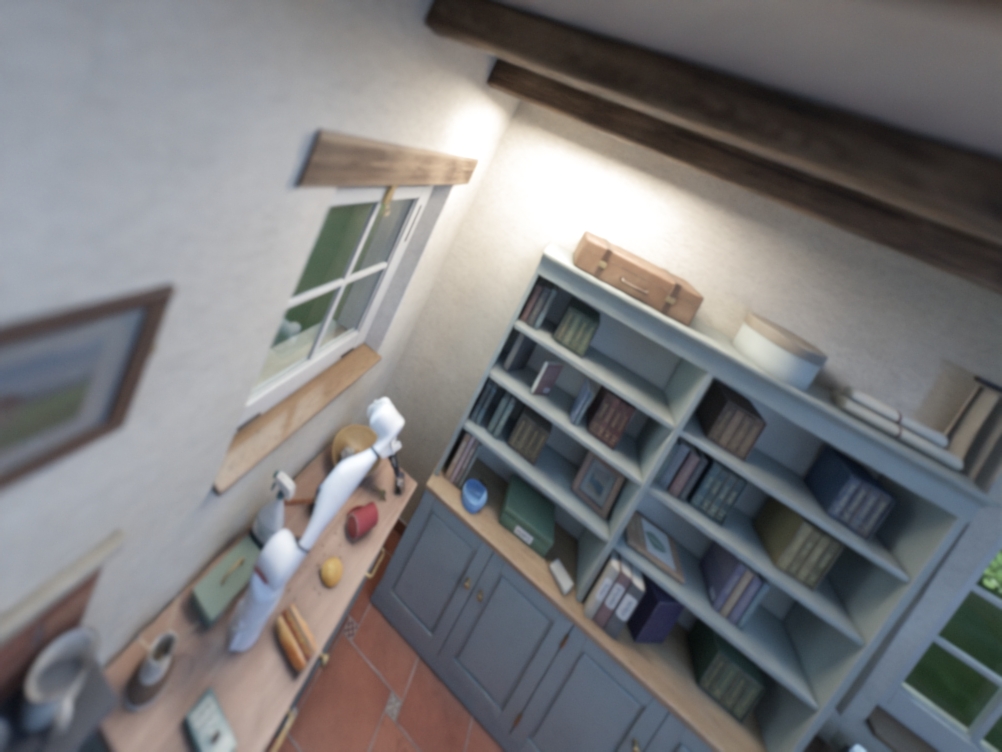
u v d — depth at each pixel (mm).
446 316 2043
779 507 1387
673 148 1169
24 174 383
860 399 1254
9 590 582
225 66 515
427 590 1647
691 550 1561
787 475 1406
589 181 1805
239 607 1014
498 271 1949
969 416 1265
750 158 1095
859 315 1423
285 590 1146
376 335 1740
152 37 427
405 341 2076
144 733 832
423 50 933
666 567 1420
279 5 545
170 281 590
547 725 1441
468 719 1542
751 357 1343
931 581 1256
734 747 1257
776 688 1351
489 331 1951
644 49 704
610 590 1416
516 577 1508
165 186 516
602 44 730
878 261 1411
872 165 576
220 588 1059
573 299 1719
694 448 1449
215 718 875
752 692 1321
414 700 1527
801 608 1400
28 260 418
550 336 1652
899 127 581
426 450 2048
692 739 1270
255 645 1019
